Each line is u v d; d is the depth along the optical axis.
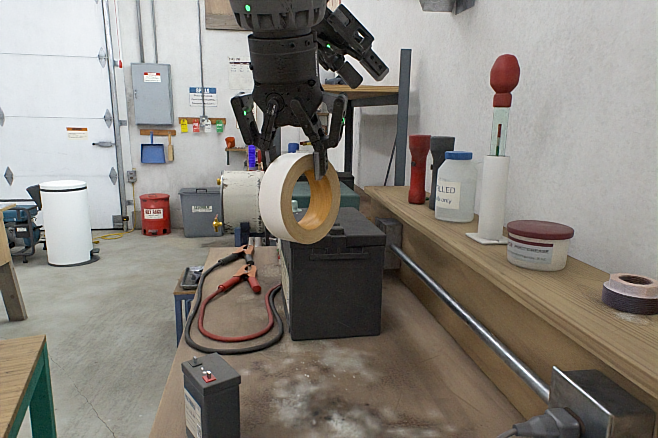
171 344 2.761
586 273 0.688
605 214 0.736
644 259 0.667
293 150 4.005
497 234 0.844
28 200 4.475
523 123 0.951
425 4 1.255
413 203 1.196
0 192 5.119
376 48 2.054
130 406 2.186
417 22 1.544
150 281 3.774
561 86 0.834
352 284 0.861
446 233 0.907
